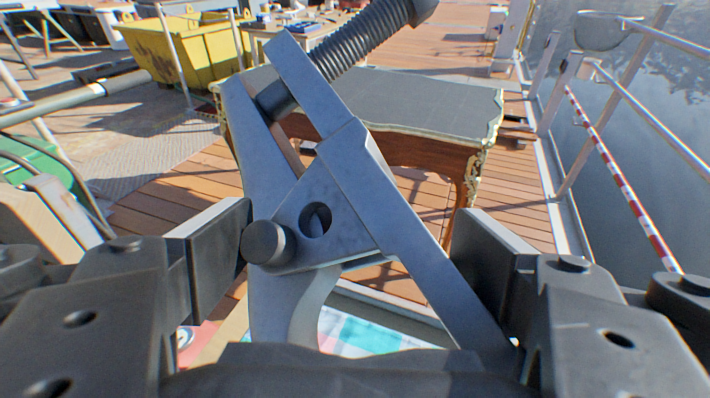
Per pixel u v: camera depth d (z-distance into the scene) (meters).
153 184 2.086
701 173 0.858
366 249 0.089
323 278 0.106
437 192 2.099
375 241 0.081
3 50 4.845
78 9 4.909
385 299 0.381
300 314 0.103
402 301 0.380
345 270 0.122
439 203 2.003
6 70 1.294
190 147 2.497
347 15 3.410
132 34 3.120
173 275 0.059
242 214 0.091
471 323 0.069
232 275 0.085
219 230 0.075
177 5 4.211
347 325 0.374
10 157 0.540
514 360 0.065
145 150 2.438
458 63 4.968
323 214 0.112
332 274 0.113
